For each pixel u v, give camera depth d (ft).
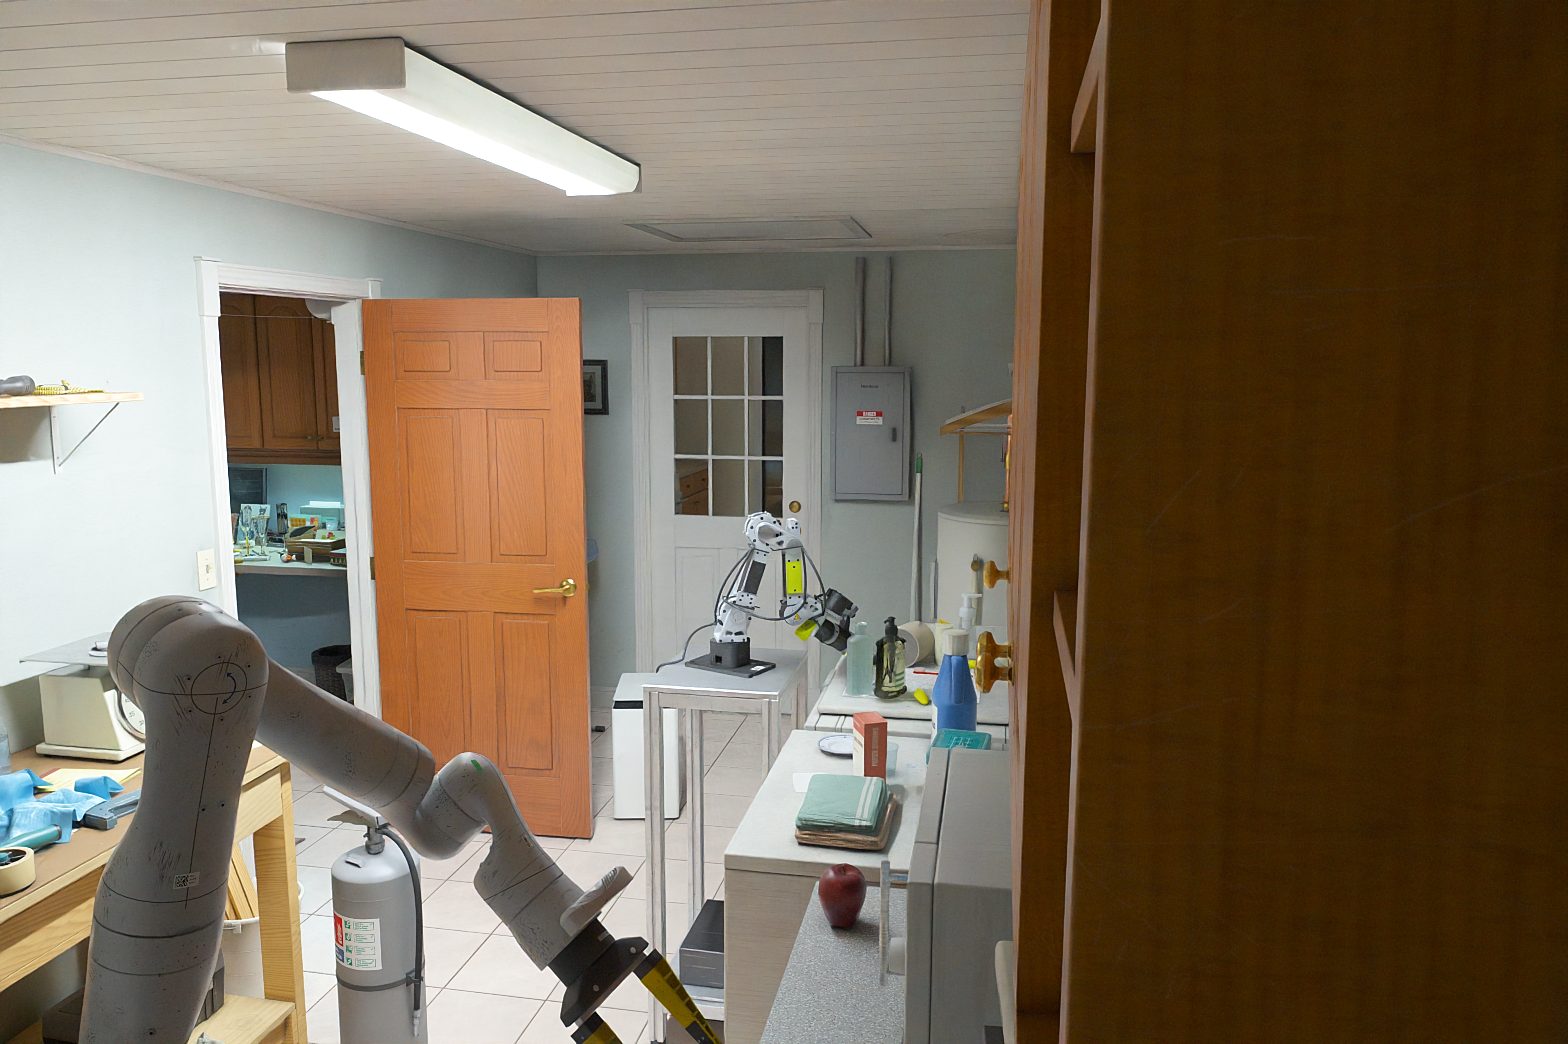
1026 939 1.991
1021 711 2.223
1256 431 0.720
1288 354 0.710
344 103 6.318
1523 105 0.666
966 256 16.897
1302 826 0.748
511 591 13.449
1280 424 0.716
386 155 9.366
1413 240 0.687
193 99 7.300
